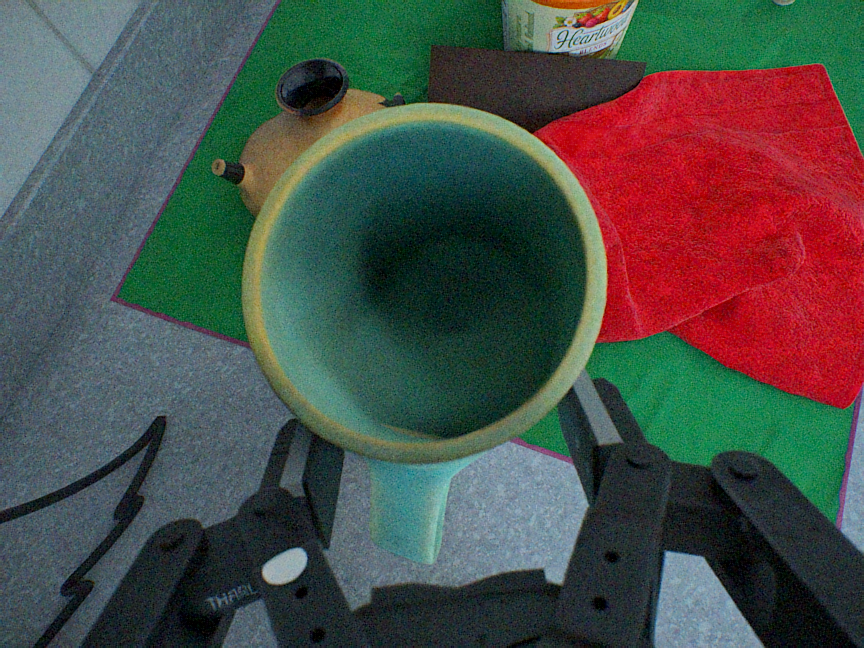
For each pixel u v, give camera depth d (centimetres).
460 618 9.4
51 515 40.9
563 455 38.5
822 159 43.0
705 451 37.7
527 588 9.8
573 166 40.2
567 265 15.0
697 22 48.6
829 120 44.0
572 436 14.8
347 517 38.7
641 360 40.0
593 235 12.3
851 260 39.7
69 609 37.9
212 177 48.6
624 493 11.1
